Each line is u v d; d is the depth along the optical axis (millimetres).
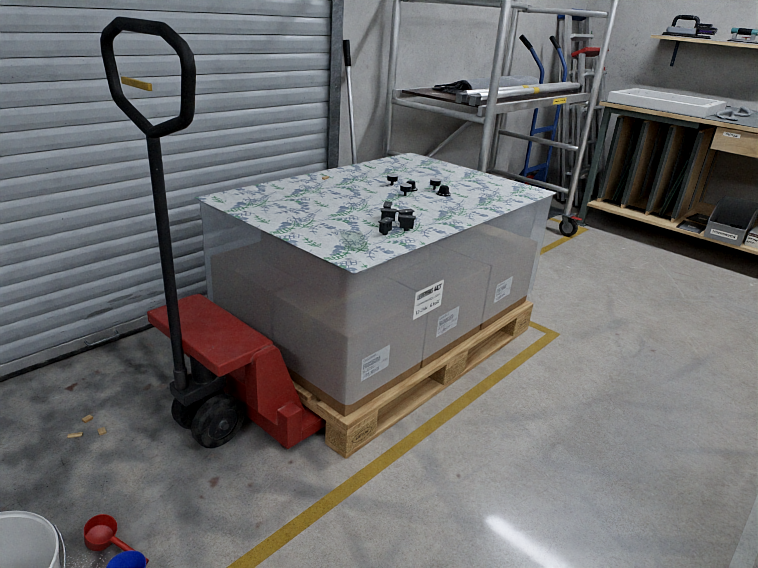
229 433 1837
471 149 3830
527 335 2549
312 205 1945
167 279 1503
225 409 1740
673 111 3346
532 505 1663
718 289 3145
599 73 3281
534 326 2626
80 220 1998
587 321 2705
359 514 1592
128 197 2103
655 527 1617
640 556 1525
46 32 1722
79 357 2166
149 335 2338
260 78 2338
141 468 1687
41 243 1927
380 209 1811
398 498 1654
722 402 2186
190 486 1639
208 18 2081
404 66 3046
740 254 3669
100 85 1886
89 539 1436
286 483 1676
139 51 1942
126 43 1899
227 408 1745
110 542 1426
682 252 3626
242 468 1717
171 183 2210
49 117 1805
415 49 3062
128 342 2281
